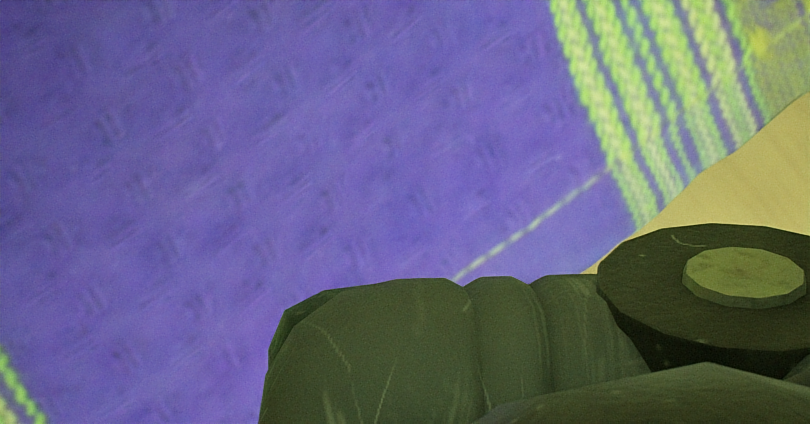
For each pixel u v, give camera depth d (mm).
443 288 106
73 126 214
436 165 251
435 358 102
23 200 217
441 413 101
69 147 216
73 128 215
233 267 239
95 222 224
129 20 211
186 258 233
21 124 211
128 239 227
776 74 271
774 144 313
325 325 105
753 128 272
